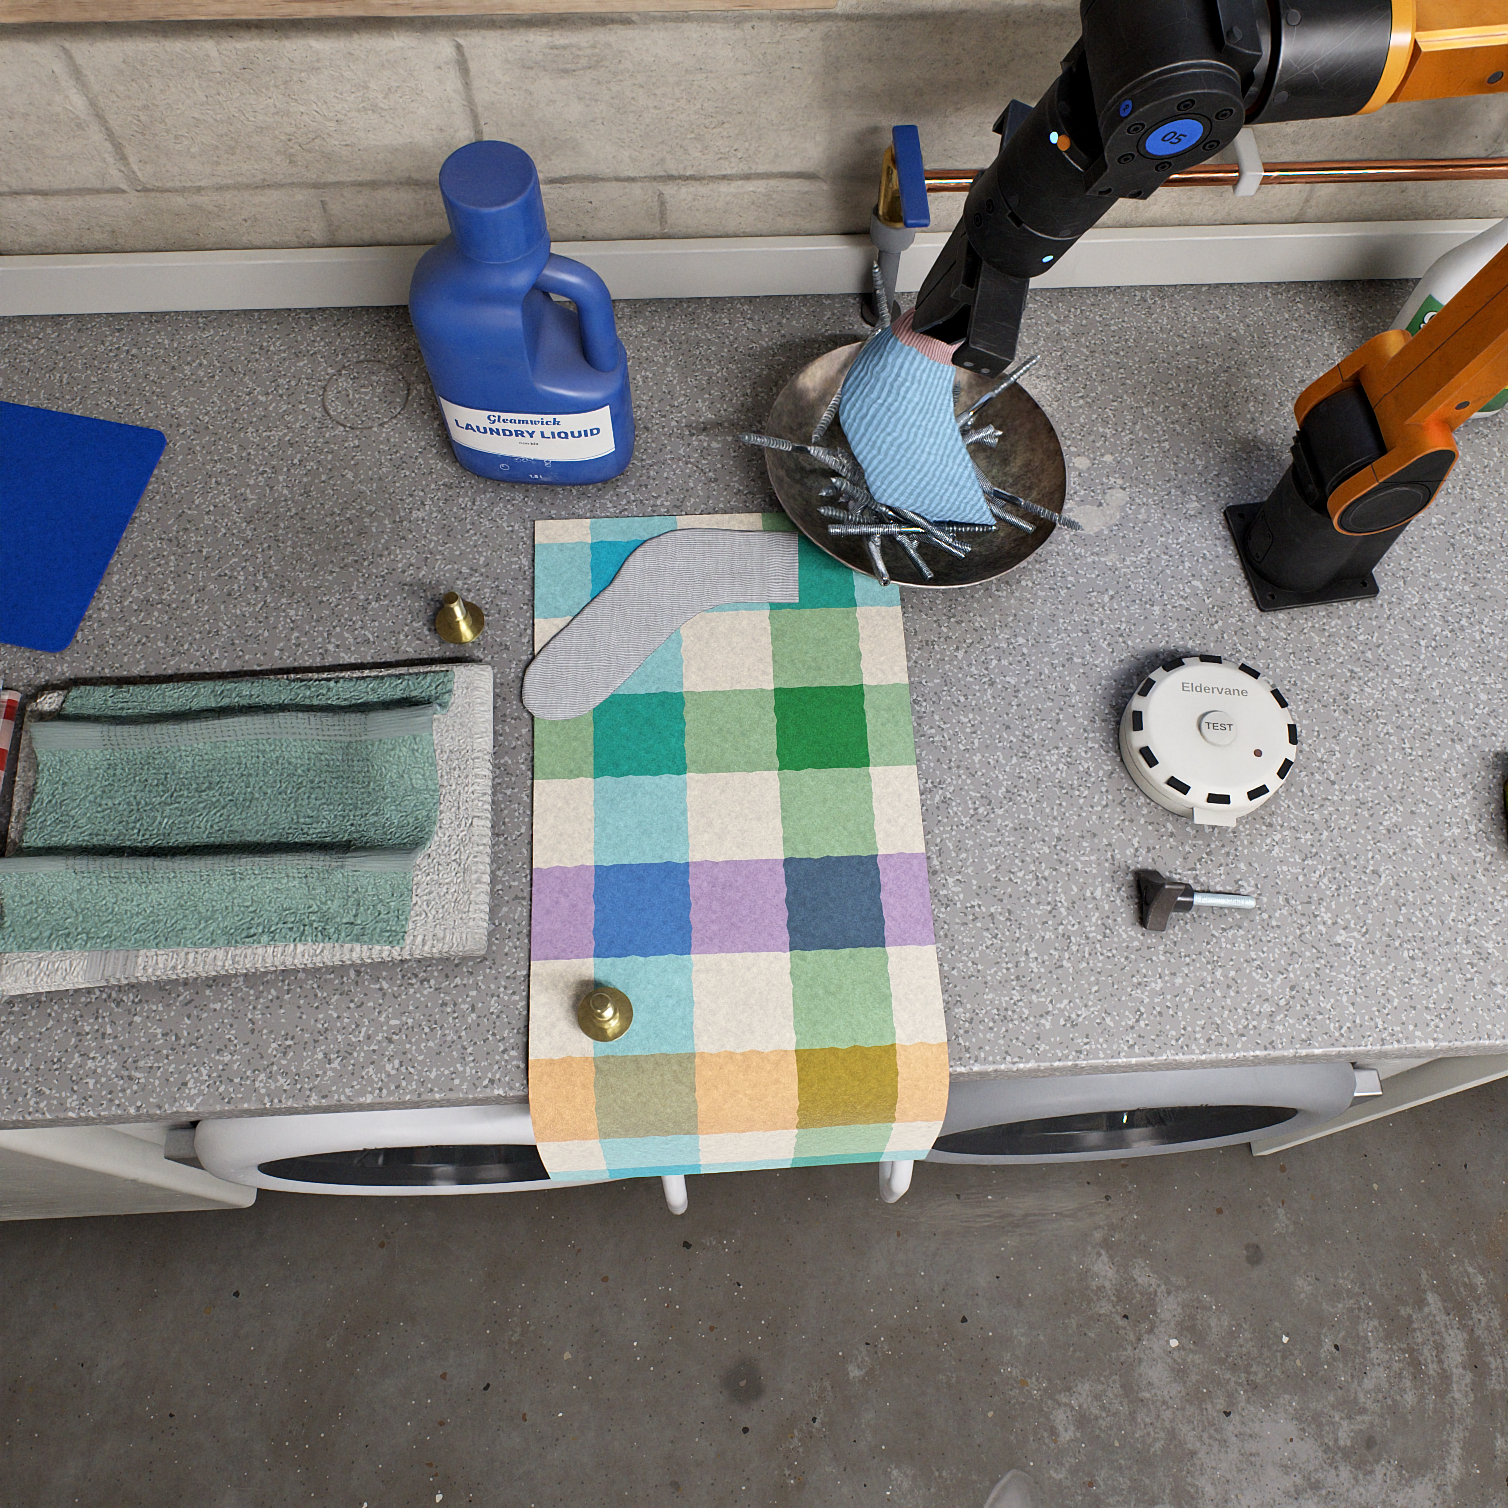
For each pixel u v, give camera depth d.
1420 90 0.554
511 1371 1.534
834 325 1.032
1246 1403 1.536
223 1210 1.601
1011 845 0.856
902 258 1.013
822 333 1.028
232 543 0.939
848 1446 1.509
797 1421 1.519
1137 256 1.024
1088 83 0.583
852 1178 1.630
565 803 0.858
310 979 0.811
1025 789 0.873
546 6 0.566
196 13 0.561
